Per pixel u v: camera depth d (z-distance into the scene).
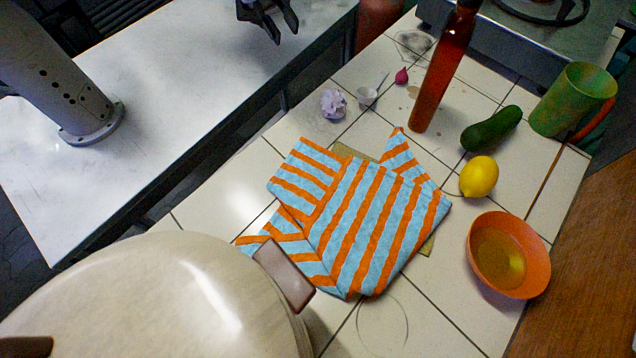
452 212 0.412
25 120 0.522
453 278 0.367
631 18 0.647
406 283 0.364
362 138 0.477
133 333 0.152
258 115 1.555
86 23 1.156
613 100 0.475
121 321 0.156
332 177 0.432
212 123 0.520
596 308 0.252
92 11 1.127
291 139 0.476
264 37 0.643
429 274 0.369
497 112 0.466
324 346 0.330
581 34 0.480
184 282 0.169
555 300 0.310
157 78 0.577
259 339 0.158
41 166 0.473
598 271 0.280
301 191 0.404
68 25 1.077
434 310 0.349
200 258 0.180
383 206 0.389
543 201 0.421
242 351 0.153
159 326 0.155
